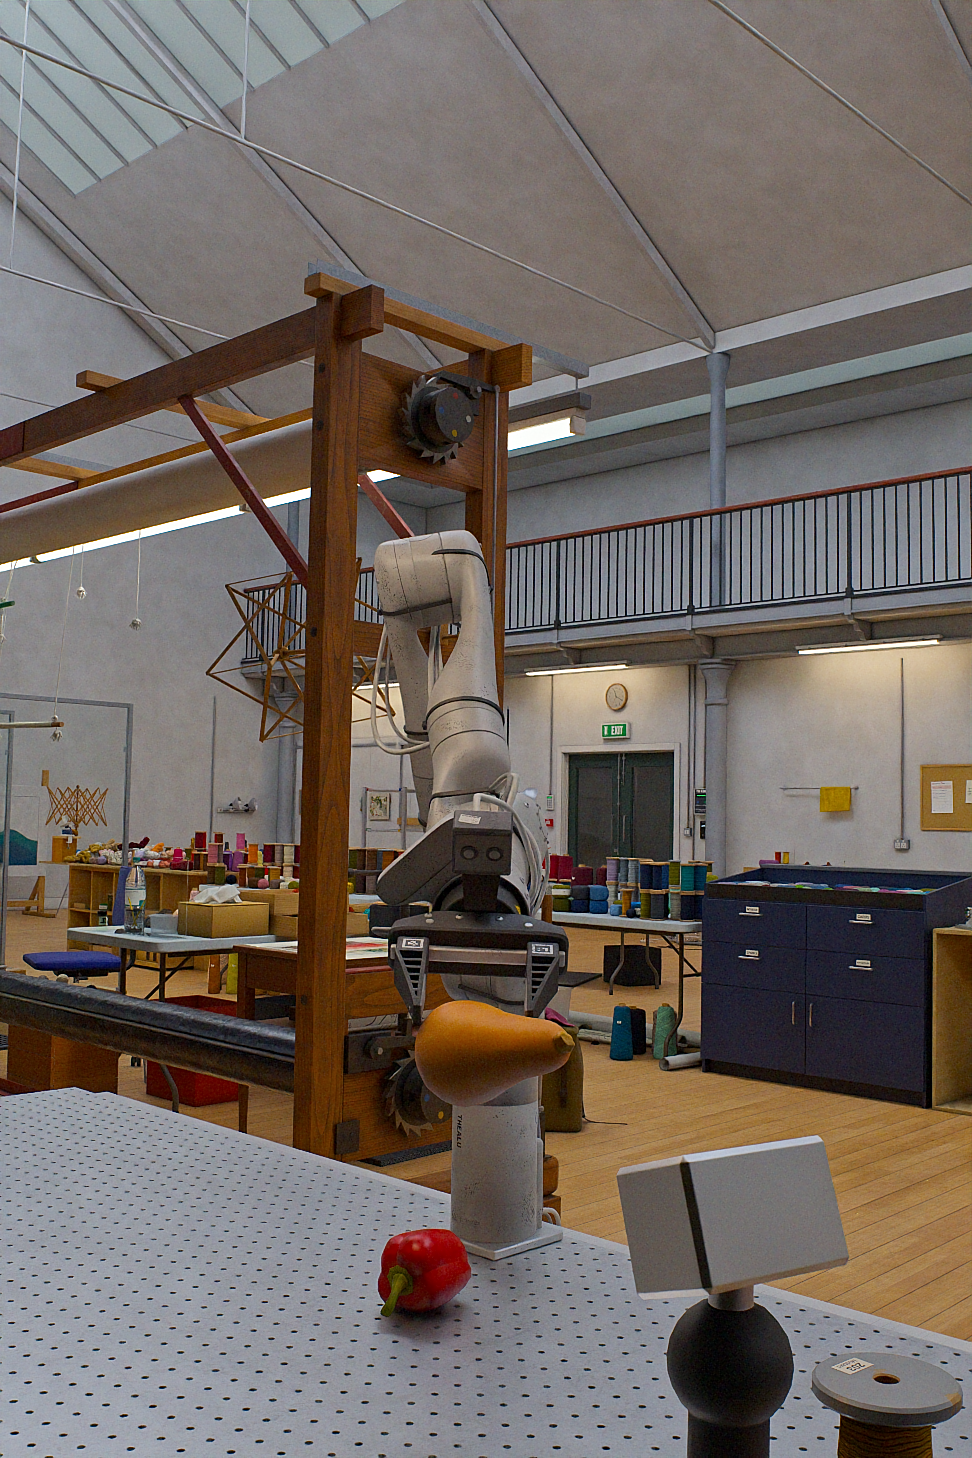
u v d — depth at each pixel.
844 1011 6.291
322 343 3.709
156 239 16.638
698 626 13.954
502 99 12.944
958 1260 3.886
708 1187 0.283
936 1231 4.169
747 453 17.910
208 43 13.699
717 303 14.163
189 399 4.227
